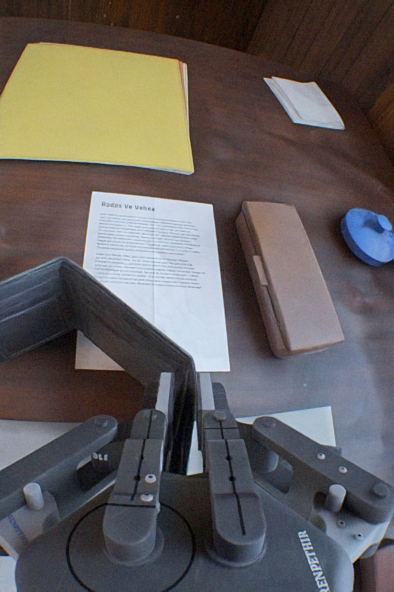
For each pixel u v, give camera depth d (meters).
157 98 0.413
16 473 0.089
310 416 0.275
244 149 0.415
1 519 0.077
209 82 0.476
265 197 0.383
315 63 0.791
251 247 0.317
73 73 0.400
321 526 0.082
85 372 0.248
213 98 0.455
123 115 0.380
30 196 0.304
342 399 0.293
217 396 0.150
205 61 0.508
